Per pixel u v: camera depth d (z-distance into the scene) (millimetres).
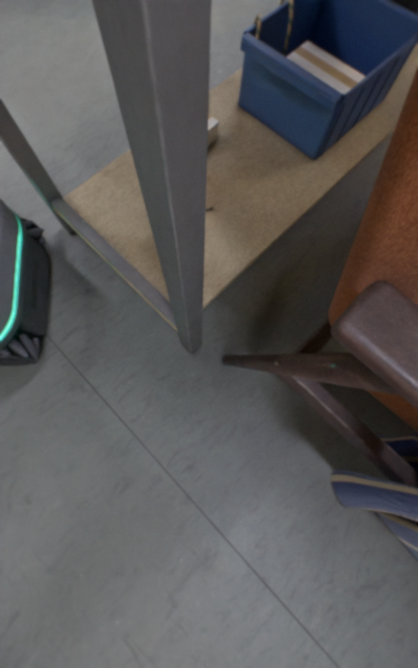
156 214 255
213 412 738
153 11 118
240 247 713
